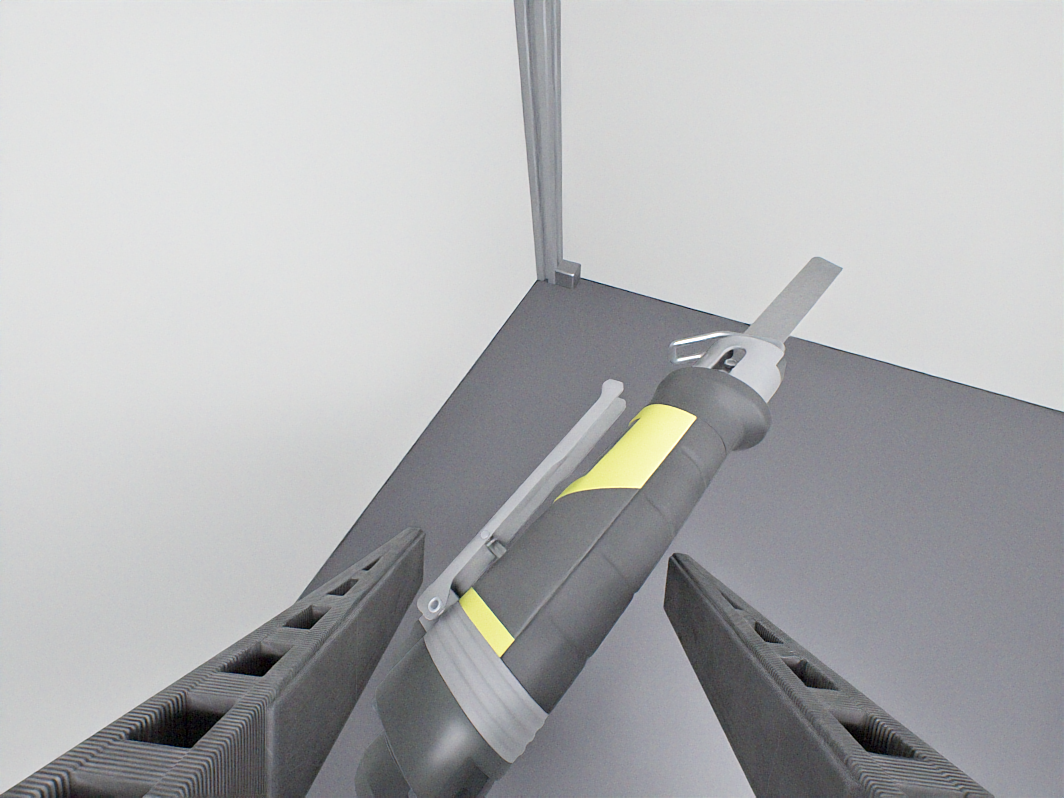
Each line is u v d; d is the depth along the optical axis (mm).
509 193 398
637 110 339
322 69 200
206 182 176
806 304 138
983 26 218
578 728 279
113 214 154
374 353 315
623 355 455
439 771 61
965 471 341
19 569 171
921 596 297
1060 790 236
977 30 220
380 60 225
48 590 183
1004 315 322
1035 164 249
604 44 314
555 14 306
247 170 188
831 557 318
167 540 224
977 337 345
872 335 392
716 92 302
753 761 53
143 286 171
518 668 68
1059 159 242
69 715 214
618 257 476
